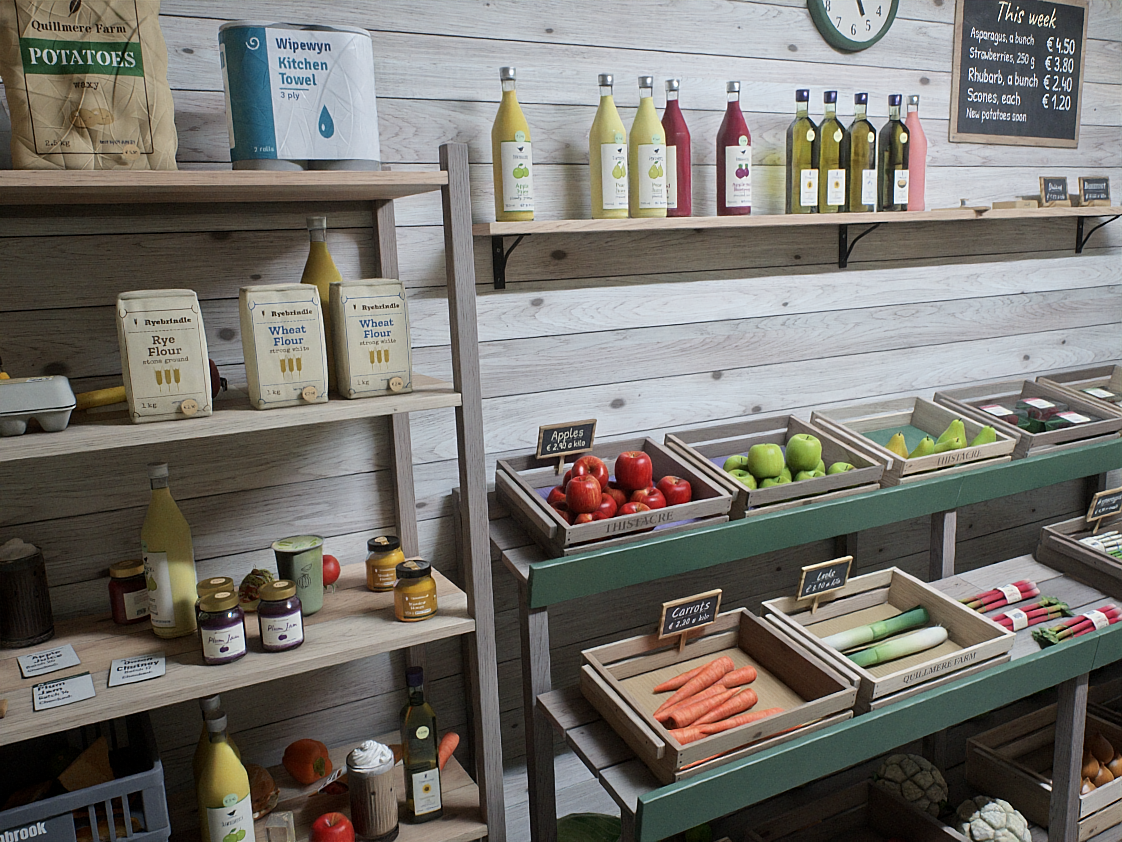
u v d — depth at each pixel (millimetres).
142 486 1658
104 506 1633
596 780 2242
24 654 1476
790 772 1520
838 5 2206
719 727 1539
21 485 1568
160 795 1390
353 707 1915
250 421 1322
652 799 1380
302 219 1717
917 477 2065
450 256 1434
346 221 1756
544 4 1876
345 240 1760
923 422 2409
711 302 2186
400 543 1863
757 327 2262
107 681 1368
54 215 1504
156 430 1265
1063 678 1854
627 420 2125
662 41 2017
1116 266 2898
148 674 1379
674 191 1967
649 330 2116
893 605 2004
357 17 1708
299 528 1804
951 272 2553
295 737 1865
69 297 1558
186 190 1319
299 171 1302
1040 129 2622
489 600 1548
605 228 1829
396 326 1458
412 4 1752
